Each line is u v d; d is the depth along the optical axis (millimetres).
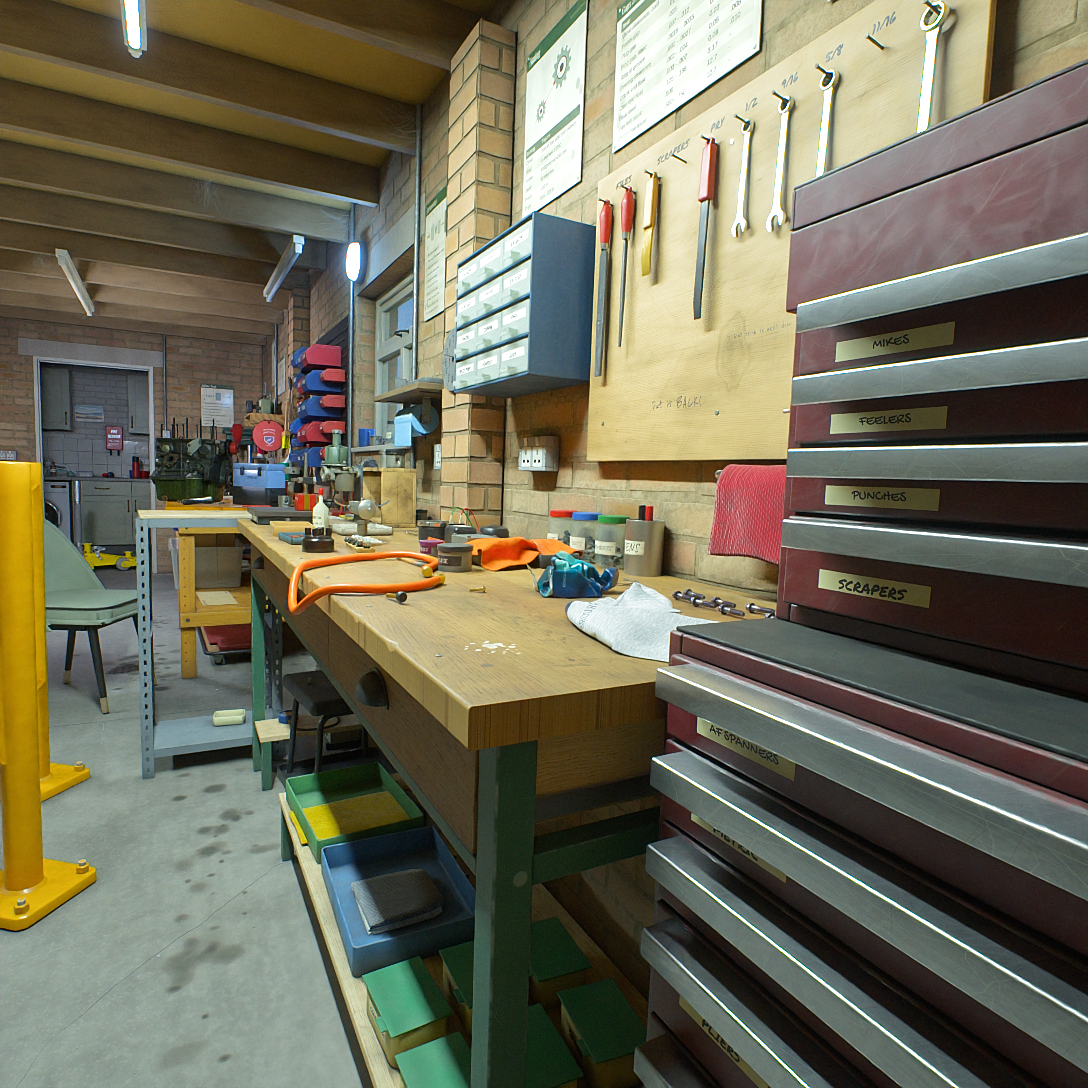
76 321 6020
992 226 462
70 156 3027
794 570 617
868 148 898
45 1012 1322
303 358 3743
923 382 473
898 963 403
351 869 1523
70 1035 1271
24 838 1630
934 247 498
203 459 3788
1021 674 464
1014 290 451
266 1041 1280
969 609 481
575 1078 941
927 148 501
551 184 1696
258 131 2787
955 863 373
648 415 1325
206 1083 1185
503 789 586
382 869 1528
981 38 768
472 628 802
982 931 347
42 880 1680
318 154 2964
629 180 1366
